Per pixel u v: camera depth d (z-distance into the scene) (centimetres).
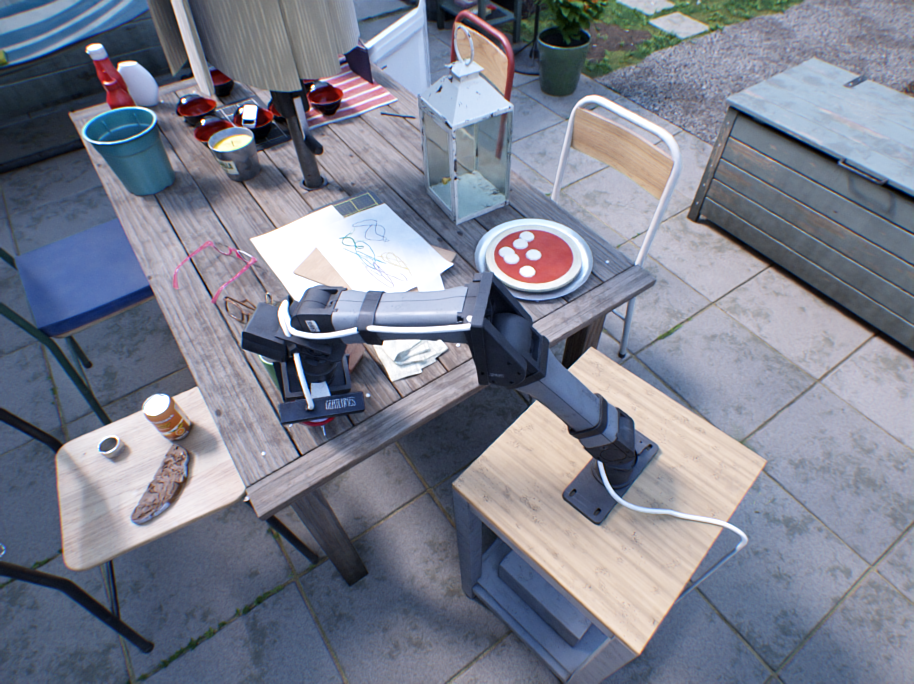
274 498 86.3
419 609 144.0
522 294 112.9
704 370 190.6
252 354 104.4
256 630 141.5
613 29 365.7
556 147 278.5
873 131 183.4
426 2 367.7
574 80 304.0
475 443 174.3
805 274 207.7
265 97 166.1
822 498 161.2
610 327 203.5
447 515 160.3
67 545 110.6
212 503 115.6
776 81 205.8
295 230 126.5
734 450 93.8
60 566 152.3
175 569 151.4
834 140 180.4
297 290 114.2
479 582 133.8
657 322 204.7
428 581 148.4
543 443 95.2
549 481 90.8
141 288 149.7
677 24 368.6
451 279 116.2
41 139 290.6
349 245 121.8
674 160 133.4
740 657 136.0
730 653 136.6
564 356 144.7
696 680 133.1
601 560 82.8
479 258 119.7
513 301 67.7
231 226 128.2
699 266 223.0
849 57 335.4
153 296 154.6
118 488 118.1
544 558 83.1
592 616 80.2
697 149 275.6
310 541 155.6
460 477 91.5
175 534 157.5
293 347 72.2
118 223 167.2
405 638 139.8
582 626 118.3
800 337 199.2
